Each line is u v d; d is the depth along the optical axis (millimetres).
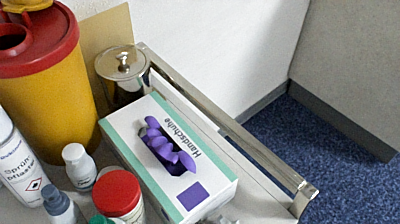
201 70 1032
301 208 521
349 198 1282
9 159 446
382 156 1376
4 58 407
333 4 1188
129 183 455
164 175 515
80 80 492
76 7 623
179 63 934
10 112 474
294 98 1587
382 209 1260
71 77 467
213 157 538
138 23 746
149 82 633
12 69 397
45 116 480
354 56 1230
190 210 482
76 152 507
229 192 533
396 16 1053
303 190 499
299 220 552
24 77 417
